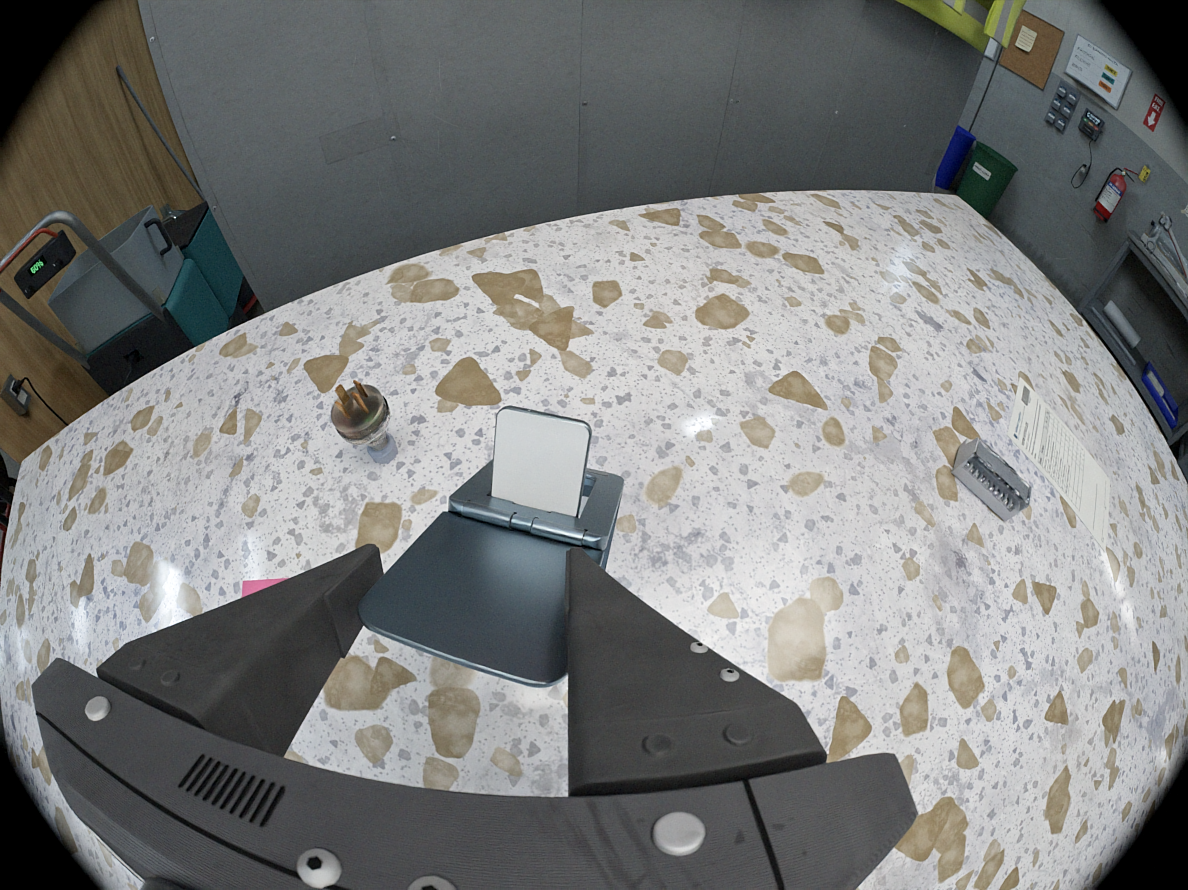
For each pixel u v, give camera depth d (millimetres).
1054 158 1688
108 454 307
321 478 313
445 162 599
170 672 54
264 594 94
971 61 645
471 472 323
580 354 387
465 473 322
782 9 515
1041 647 244
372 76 433
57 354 689
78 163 654
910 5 455
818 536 305
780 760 53
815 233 530
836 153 858
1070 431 377
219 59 291
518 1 420
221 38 269
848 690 245
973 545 300
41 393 608
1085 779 160
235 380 363
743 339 407
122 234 701
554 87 560
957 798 189
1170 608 231
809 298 449
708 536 304
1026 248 2301
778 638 266
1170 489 335
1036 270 612
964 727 219
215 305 1048
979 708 226
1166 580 254
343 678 238
